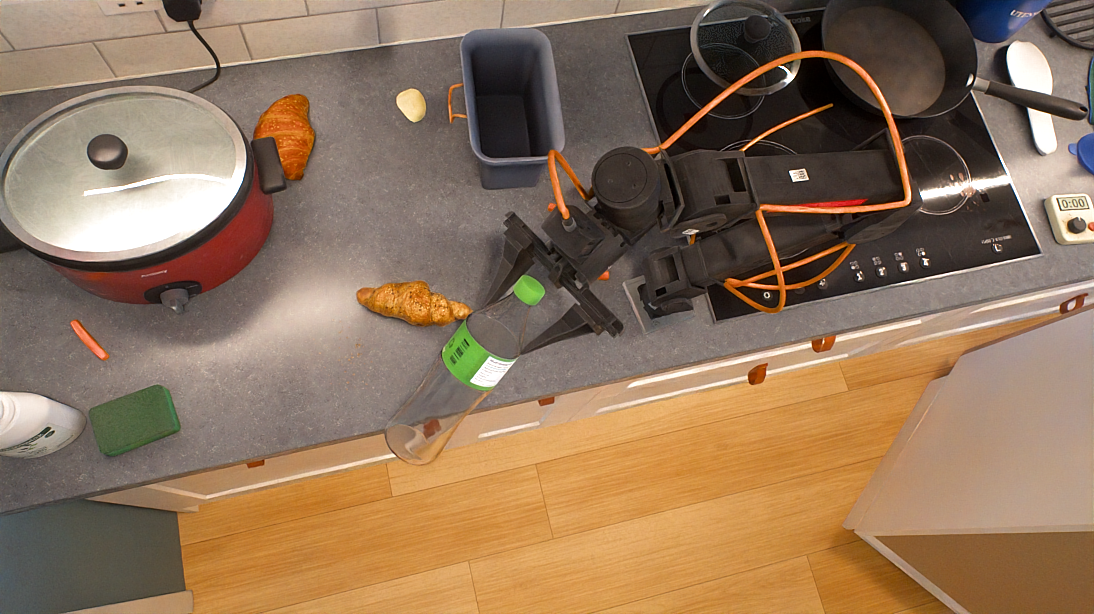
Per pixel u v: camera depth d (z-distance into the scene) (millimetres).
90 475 1002
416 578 1867
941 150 1299
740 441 2061
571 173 748
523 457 1981
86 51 1096
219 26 1111
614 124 1246
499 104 1226
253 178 975
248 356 1070
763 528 2002
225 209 936
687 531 1976
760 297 1181
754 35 1147
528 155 1206
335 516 1885
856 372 2159
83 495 998
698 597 1932
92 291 1014
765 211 790
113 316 1064
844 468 2074
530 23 1275
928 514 1694
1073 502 1317
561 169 1211
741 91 1168
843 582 1986
